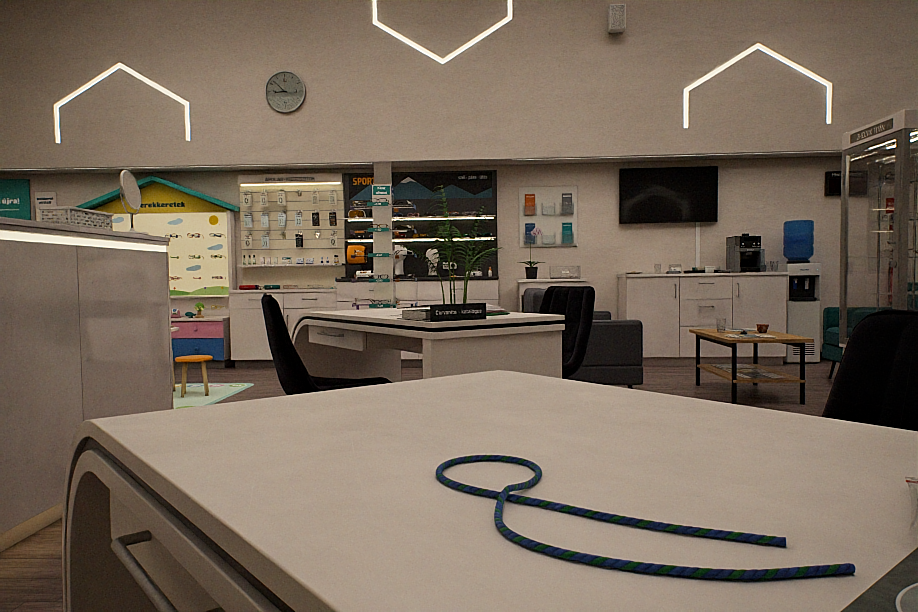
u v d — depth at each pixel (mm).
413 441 651
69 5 7092
